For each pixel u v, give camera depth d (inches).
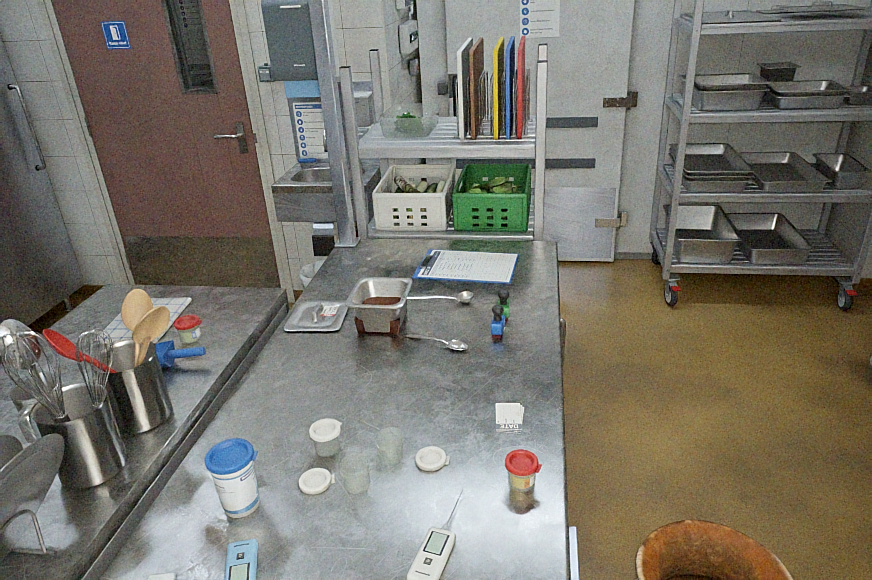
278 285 147.00
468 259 85.66
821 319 131.32
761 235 146.76
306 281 130.31
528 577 42.00
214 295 76.00
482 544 44.52
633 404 109.98
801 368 116.79
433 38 143.87
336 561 43.85
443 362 64.65
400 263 86.07
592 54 137.64
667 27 136.10
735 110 121.55
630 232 157.96
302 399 60.31
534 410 57.21
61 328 70.69
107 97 132.04
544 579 41.80
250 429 56.78
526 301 75.05
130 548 45.70
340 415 57.91
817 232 146.89
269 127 130.00
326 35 79.41
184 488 50.72
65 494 48.03
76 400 50.22
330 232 121.29
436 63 146.24
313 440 55.07
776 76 128.65
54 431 45.78
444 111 150.96
